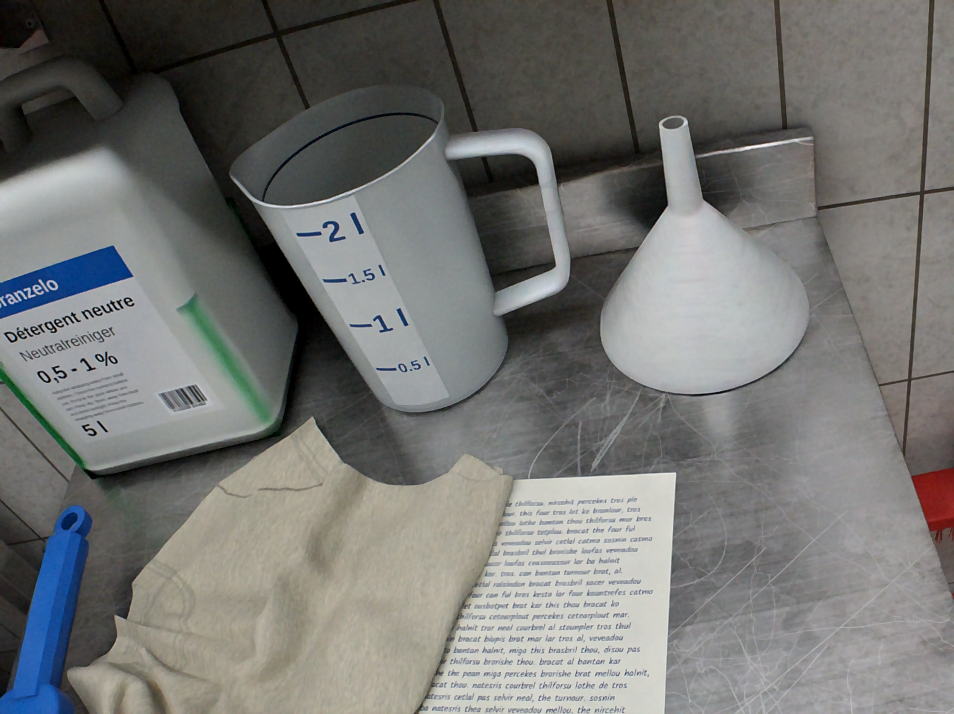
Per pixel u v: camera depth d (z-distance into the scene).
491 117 0.634
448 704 0.470
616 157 0.686
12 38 0.457
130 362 0.519
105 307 0.482
